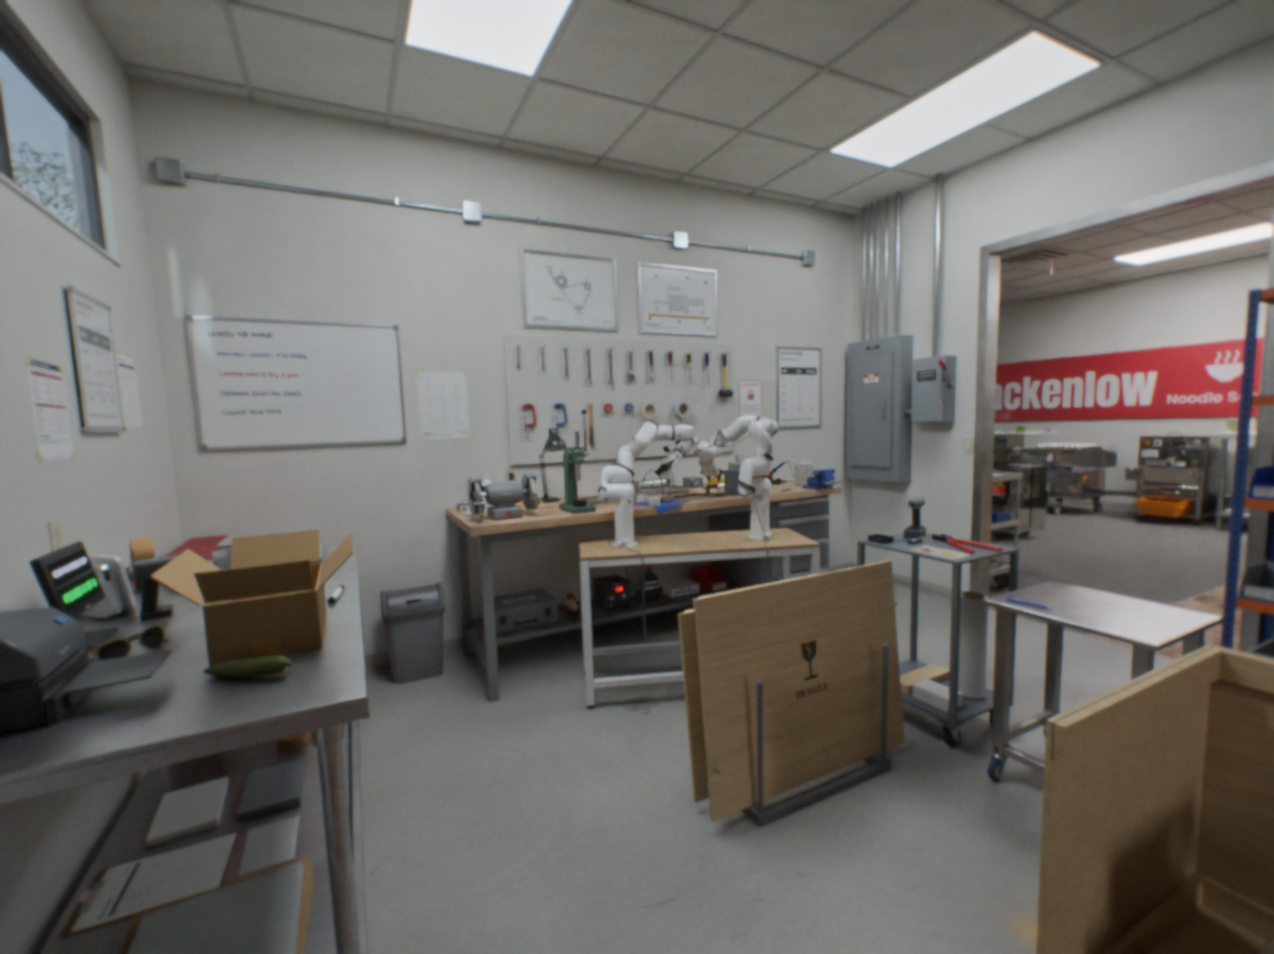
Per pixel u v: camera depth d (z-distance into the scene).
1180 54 2.637
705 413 4.067
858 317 4.639
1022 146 3.456
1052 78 2.781
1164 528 6.298
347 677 1.064
